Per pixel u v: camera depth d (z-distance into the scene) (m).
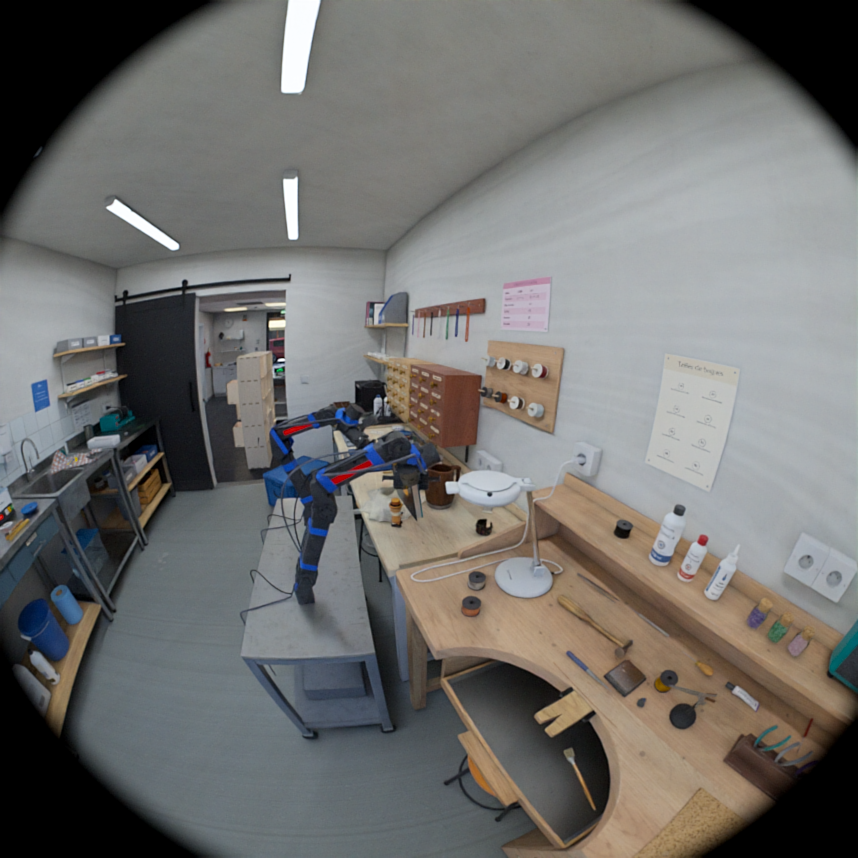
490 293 1.350
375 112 0.727
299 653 0.644
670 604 0.626
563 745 0.450
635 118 0.490
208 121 0.509
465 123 0.815
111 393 1.900
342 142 0.918
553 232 0.940
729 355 0.503
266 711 0.893
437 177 1.323
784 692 0.242
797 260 0.291
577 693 0.464
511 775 0.387
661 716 0.354
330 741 0.834
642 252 0.657
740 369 0.483
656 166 0.516
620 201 0.665
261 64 0.334
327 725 0.794
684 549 0.616
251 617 0.719
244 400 3.132
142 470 1.912
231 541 2.073
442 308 1.734
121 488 1.483
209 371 6.869
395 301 2.295
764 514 0.436
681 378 0.627
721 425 0.539
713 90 0.236
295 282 2.626
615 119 0.548
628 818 0.160
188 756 0.484
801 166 0.174
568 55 0.364
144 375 2.124
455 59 0.450
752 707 0.267
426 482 0.939
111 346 1.644
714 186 0.400
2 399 0.477
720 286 0.485
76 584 0.888
